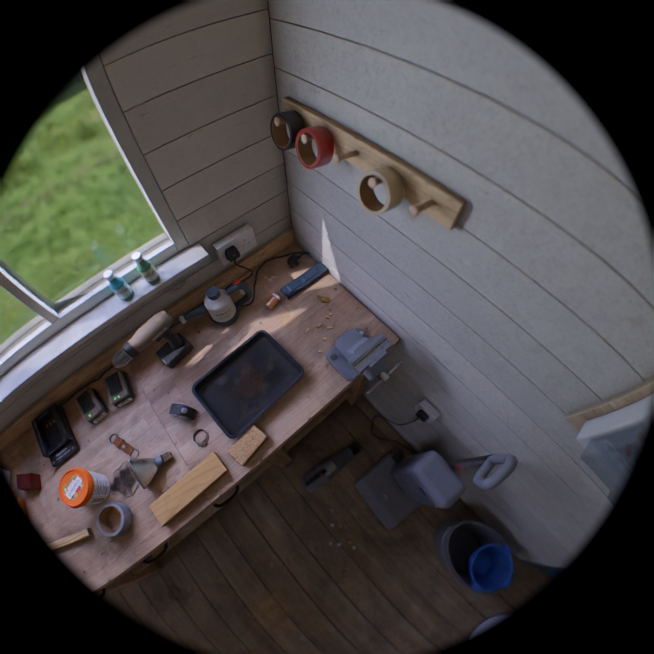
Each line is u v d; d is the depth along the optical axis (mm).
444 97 457
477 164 489
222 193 896
